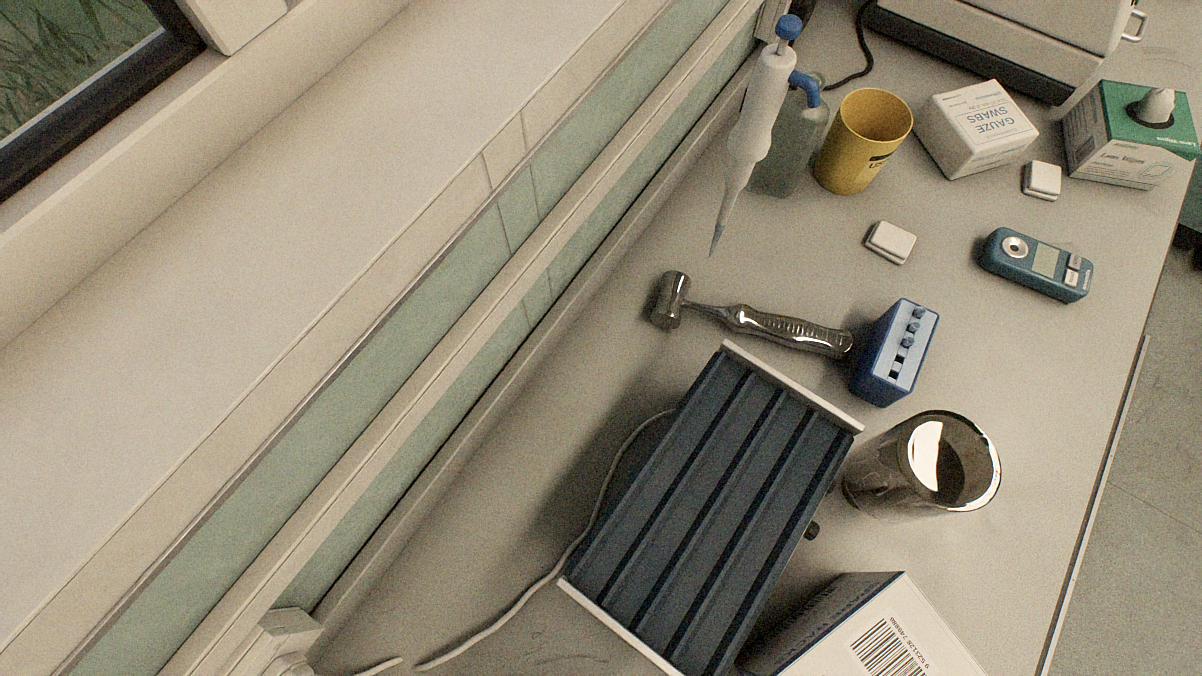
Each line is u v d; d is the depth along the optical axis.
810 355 0.695
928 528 0.616
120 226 0.331
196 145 0.344
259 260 0.335
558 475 0.635
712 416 0.554
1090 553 1.453
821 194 0.791
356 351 0.366
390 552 0.572
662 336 0.703
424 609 0.581
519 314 0.585
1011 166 0.813
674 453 0.539
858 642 0.455
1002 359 0.695
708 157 0.815
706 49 0.596
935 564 0.601
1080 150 0.790
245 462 0.334
